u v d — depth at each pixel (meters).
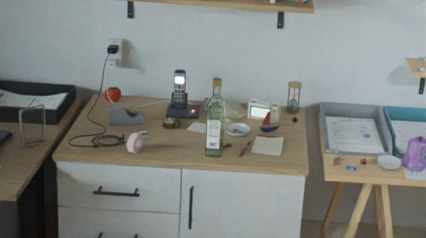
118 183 2.389
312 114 2.925
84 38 2.813
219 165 2.367
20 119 2.380
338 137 2.673
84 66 2.850
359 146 2.610
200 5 2.532
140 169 2.373
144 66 2.852
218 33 2.812
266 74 2.868
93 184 2.390
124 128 2.576
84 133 2.512
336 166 2.457
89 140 2.463
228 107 2.762
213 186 2.396
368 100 2.908
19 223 2.597
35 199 2.517
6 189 2.151
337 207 3.064
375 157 2.547
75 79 2.867
